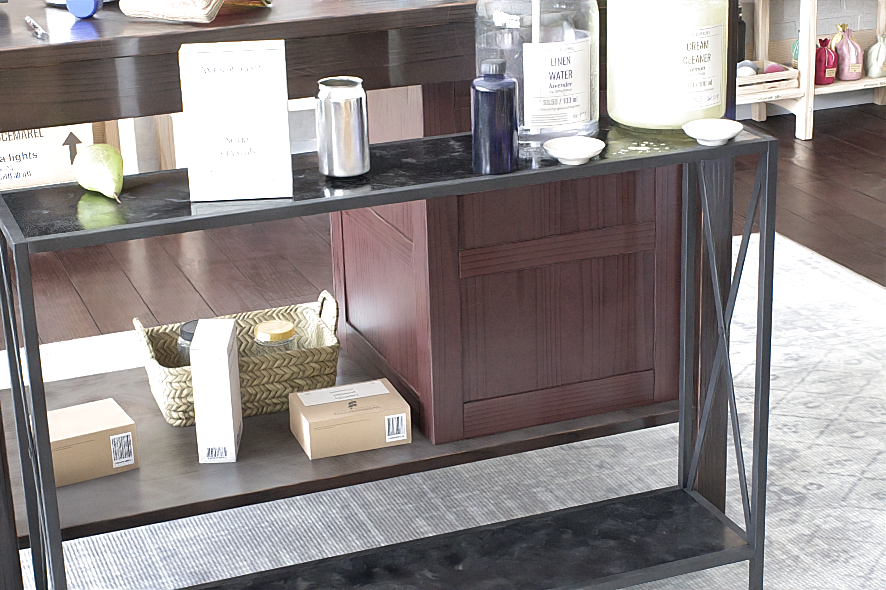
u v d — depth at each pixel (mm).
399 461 2602
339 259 2984
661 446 3112
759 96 4997
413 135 2529
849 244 4173
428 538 2592
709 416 2625
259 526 2866
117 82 2271
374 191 2153
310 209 2118
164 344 2887
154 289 4021
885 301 3779
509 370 2663
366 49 2381
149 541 2828
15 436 2734
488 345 2637
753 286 3899
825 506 2870
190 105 2094
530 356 2669
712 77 2348
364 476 2580
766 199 2354
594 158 2268
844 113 5388
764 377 2442
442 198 2530
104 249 4320
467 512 2890
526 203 2587
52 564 2136
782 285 3898
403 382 2749
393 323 2766
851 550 2724
